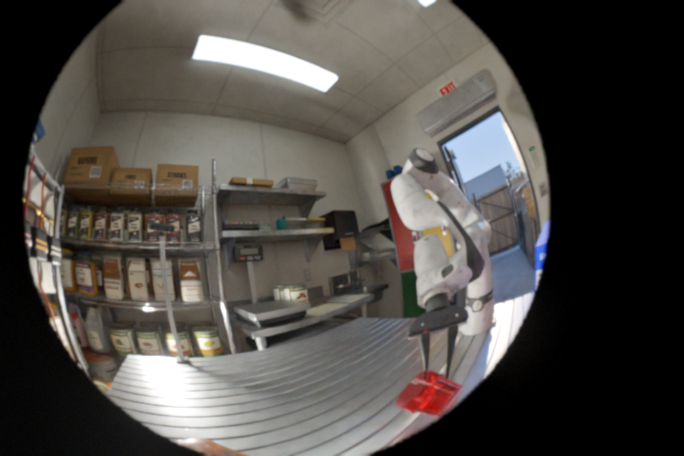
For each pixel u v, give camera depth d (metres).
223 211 1.632
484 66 0.809
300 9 0.909
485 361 0.163
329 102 1.973
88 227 0.755
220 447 0.094
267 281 1.651
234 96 1.724
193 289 1.008
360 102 1.983
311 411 0.296
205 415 0.256
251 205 1.804
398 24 0.932
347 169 2.604
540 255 0.080
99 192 0.911
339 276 1.970
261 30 1.075
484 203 3.642
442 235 1.332
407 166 0.627
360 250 2.272
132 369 0.390
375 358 0.527
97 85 0.923
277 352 0.774
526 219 1.444
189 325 1.226
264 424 0.247
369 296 1.314
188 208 1.524
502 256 2.826
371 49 1.269
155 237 0.982
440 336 0.482
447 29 0.762
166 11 0.652
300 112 2.095
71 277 0.593
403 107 1.908
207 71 1.360
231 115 1.975
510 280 1.443
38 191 0.220
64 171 0.750
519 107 0.587
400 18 0.860
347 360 0.576
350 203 2.424
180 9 0.690
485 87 0.822
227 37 1.079
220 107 1.826
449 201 0.539
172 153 1.577
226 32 1.031
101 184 0.882
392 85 1.695
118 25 0.520
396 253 1.730
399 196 0.567
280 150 2.159
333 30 1.106
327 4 0.843
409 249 1.611
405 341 0.573
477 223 0.431
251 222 1.489
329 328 1.333
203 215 1.522
